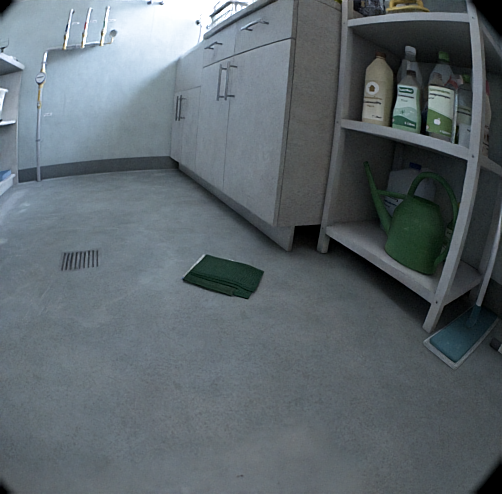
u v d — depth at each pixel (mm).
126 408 432
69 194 1544
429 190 906
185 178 2045
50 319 594
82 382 459
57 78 1663
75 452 326
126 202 1451
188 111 1792
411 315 752
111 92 1912
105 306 680
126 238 1053
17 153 1729
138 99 2027
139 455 355
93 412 407
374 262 858
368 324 711
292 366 571
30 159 1804
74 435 354
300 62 820
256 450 392
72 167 1997
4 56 1030
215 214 1379
